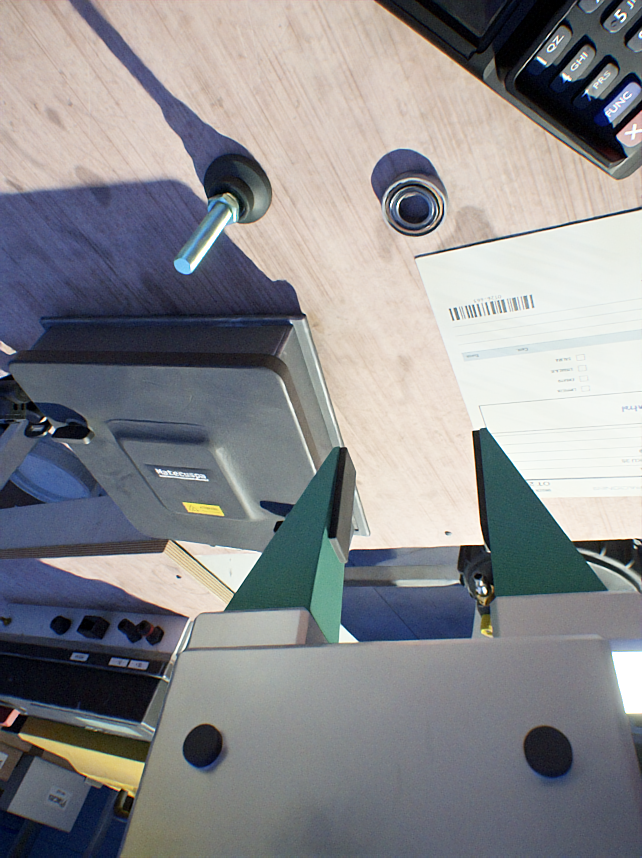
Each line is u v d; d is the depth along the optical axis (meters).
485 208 0.278
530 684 0.085
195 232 0.271
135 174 0.315
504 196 0.272
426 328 0.341
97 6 0.256
